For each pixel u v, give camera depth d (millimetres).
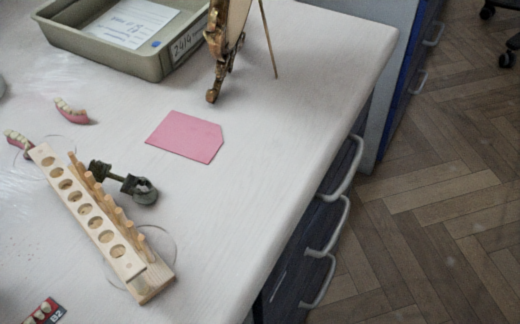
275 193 452
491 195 1421
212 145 494
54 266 401
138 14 669
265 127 515
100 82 572
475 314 1169
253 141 500
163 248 412
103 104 544
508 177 1468
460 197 1417
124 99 550
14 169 477
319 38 631
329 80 569
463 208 1389
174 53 570
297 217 446
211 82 569
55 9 617
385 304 1189
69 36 581
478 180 1461
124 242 357
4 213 440
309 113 529
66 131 514
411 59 1103
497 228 1340
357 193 1432
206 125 515
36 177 470
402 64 1114
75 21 644
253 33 641
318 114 528
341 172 745
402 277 1240
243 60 599
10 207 444
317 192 608
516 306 1182
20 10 690
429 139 1585
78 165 415
